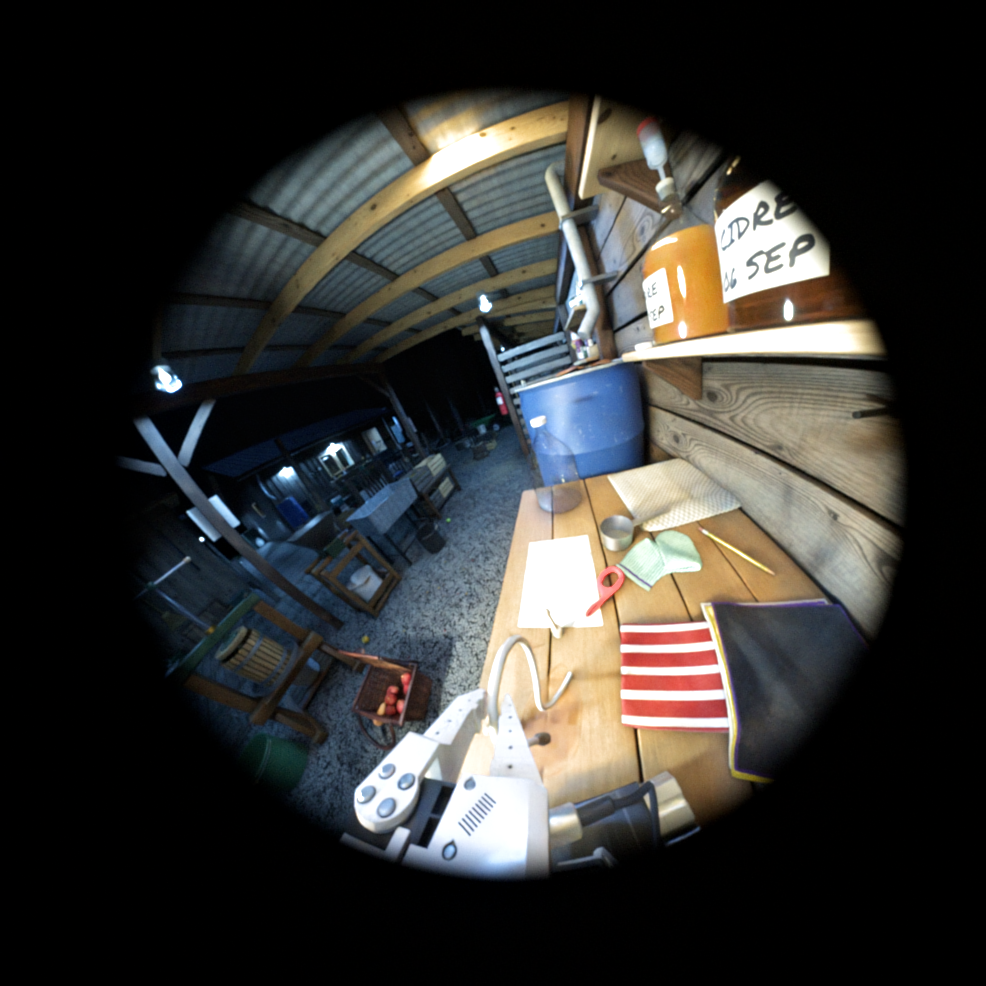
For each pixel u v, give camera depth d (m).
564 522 0.573
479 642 1.058
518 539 0.579
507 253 1.099
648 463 0.953
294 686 0.860
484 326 2.014
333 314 1.088
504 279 1.357
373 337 1.766
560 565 0.448
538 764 0.155
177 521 1.445
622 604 0.317
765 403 0.244
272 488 4.161
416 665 0.817
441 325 2.116
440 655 1.034
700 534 0.358
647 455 0.943
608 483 0.656
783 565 0.217
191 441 0.659
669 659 0.208
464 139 0.290
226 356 0.796
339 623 1.390
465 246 0.873
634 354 0.414
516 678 0.267
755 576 0.234
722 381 0.338
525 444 2.757
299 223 0.381
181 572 1.364
